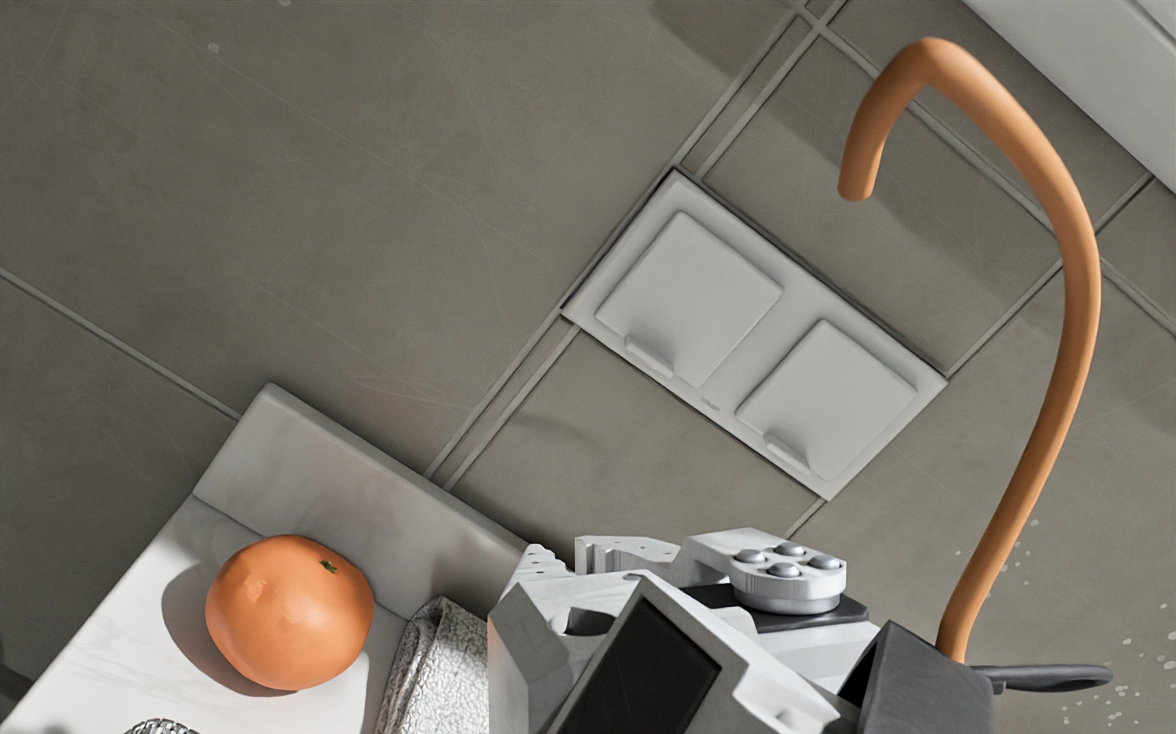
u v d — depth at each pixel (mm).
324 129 386
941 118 381
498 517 460
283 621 356
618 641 136
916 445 442
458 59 375
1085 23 282
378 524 442
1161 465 444
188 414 439
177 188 397
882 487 451
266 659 356
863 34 369
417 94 380
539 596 168
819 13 366
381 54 374
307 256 408
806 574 170
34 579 478
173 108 384
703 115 383
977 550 135
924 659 129
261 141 389
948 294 411
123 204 400
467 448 445
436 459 450
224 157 392
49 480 454
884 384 413
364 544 447
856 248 404
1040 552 464
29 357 428
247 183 396
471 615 438
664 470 449
